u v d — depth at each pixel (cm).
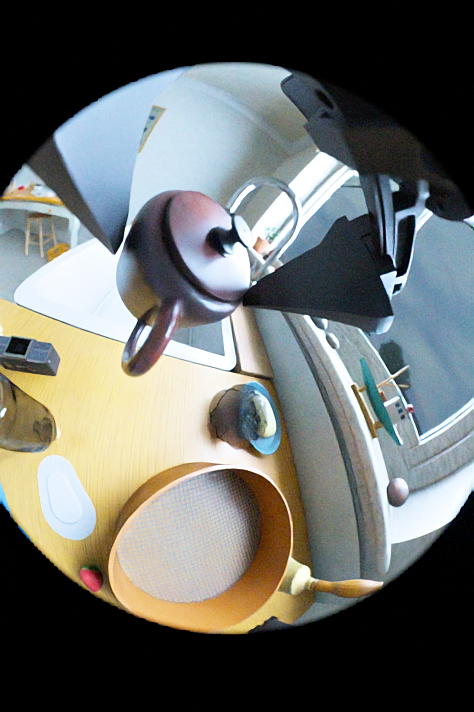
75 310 12.4
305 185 53.7
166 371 18.0
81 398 9.2
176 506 8.8
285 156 71.2
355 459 14.1
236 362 28.9
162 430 13.4
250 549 8.0
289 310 6.7
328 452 17.2
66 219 64.3
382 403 16.4
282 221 75.6
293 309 6.4
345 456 16.4
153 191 88.7
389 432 14.3
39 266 51.3
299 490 17.7
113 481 7.2
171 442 13.2
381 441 19.2
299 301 5.9
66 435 6.4
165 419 14.4
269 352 36.4
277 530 9.1
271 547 7.6
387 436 18.5
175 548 5.6
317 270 5.4
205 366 23.2
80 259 17.3
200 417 17.3
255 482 13.2
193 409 17.4
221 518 10.0
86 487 5.2
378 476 9.4
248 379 27.7
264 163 80.0
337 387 19.7
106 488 6.4
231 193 107.2
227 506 11.4
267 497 12.2
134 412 12.5
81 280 20.7
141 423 12.4
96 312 33.4
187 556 5.3
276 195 66.0
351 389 21.3
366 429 15.0
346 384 19.5
